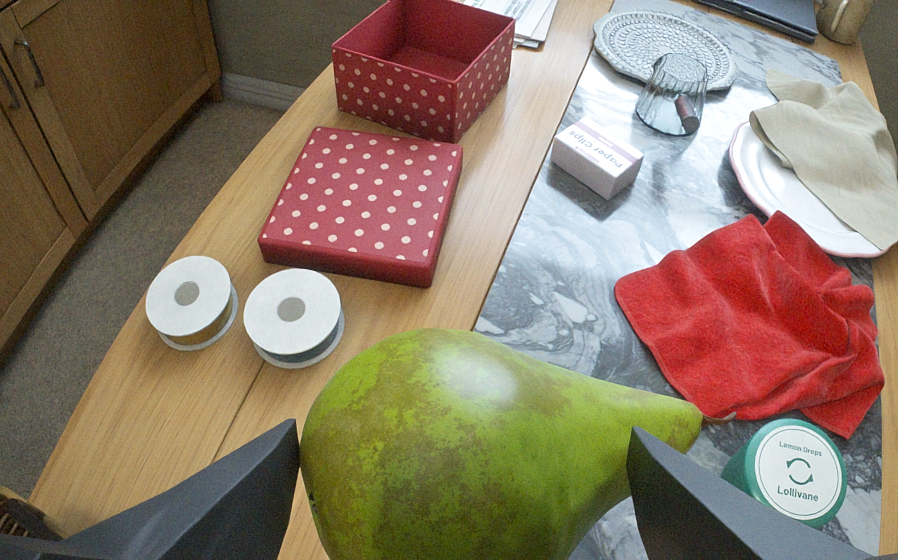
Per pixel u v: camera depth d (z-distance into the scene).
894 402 0.487
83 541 0.059
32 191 0.986
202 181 1.474
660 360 0.469
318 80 0.625
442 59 0.669
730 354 0.478
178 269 0.431
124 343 0.409
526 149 0.601
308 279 0.446
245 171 0.532
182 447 0.373
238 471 0.089
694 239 0.559
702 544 0.091
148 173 1.463
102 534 0.062
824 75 0.799
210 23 1.437
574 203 0.563
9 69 0.815
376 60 0.530
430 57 0.668
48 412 1.020
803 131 0.652
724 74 0.720
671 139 0.642
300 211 0.478
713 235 0.543
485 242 0.523
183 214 1.400
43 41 0.880
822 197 0.614
